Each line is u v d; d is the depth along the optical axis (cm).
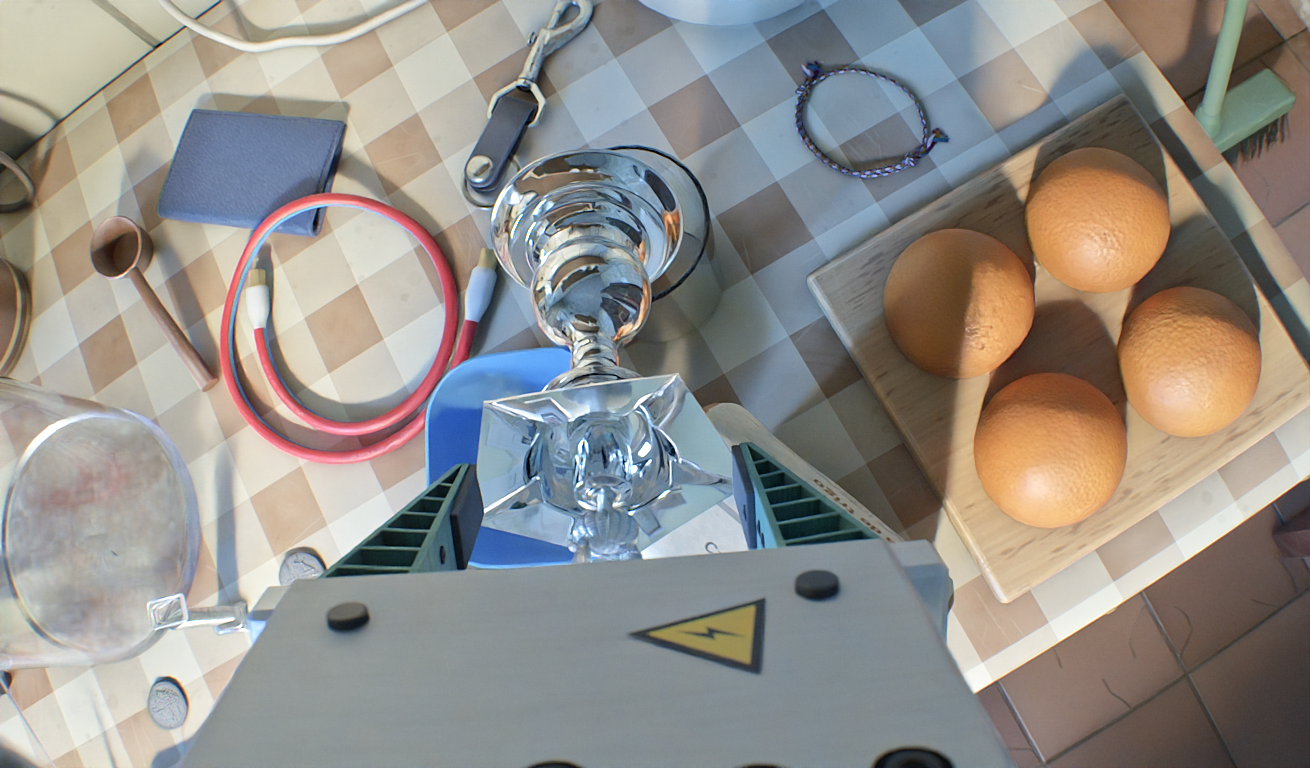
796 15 54.0
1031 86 51.2
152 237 58.4
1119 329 46.9
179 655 53.3
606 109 54.8
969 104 51.6
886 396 48.3
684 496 25.8
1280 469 45.7
